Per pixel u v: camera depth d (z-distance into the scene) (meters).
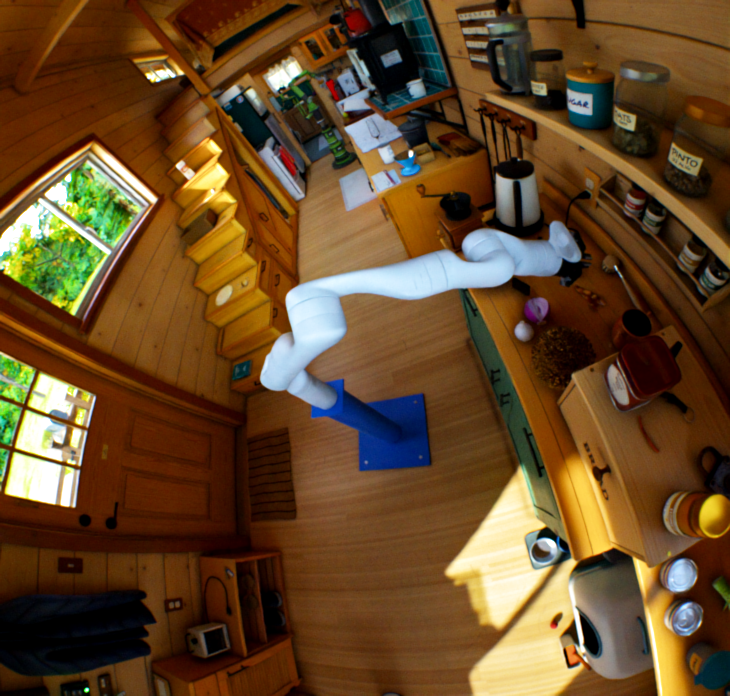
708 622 0.213
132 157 1.687
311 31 2.183
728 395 0.337
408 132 1.284
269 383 0.770
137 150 1.747
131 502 1.163
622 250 0.595
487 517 1.224
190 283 2.111
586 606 0.645
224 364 2.213
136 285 1.585
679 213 0.232
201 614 1.078
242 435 2.136
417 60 1.143
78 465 0.973
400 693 0.878
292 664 1.064
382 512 1.454
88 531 0.865
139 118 1.784
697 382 0.309
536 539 1.068
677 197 0.227
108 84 1.392
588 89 0.281
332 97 3.107
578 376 0.425
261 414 2.155
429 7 0.700
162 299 1.785
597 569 0.777
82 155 1.273
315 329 0.424
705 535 0.169
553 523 0.664
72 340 1.062
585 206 0.685
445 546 1.236
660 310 0.507
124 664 0.576
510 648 0.838
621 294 0.602
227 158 2.141
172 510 1.378
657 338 0.303
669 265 0.393
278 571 1.457
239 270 2.141
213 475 1.791
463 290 0.958
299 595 1.373
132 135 1.695
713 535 0.162
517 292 0.749
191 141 2.080
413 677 0.914
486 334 0.956
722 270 0.268
